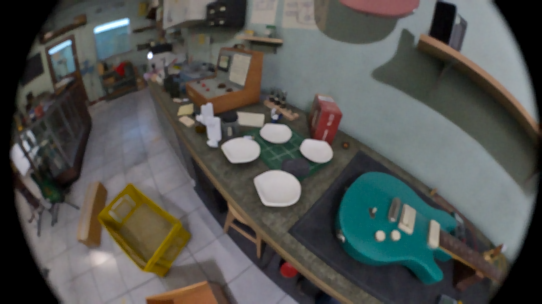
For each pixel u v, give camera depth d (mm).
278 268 870
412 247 244
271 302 687
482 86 196
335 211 394
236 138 594
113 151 1398
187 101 810
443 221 282
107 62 2174
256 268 859
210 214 1118
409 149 529
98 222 717
